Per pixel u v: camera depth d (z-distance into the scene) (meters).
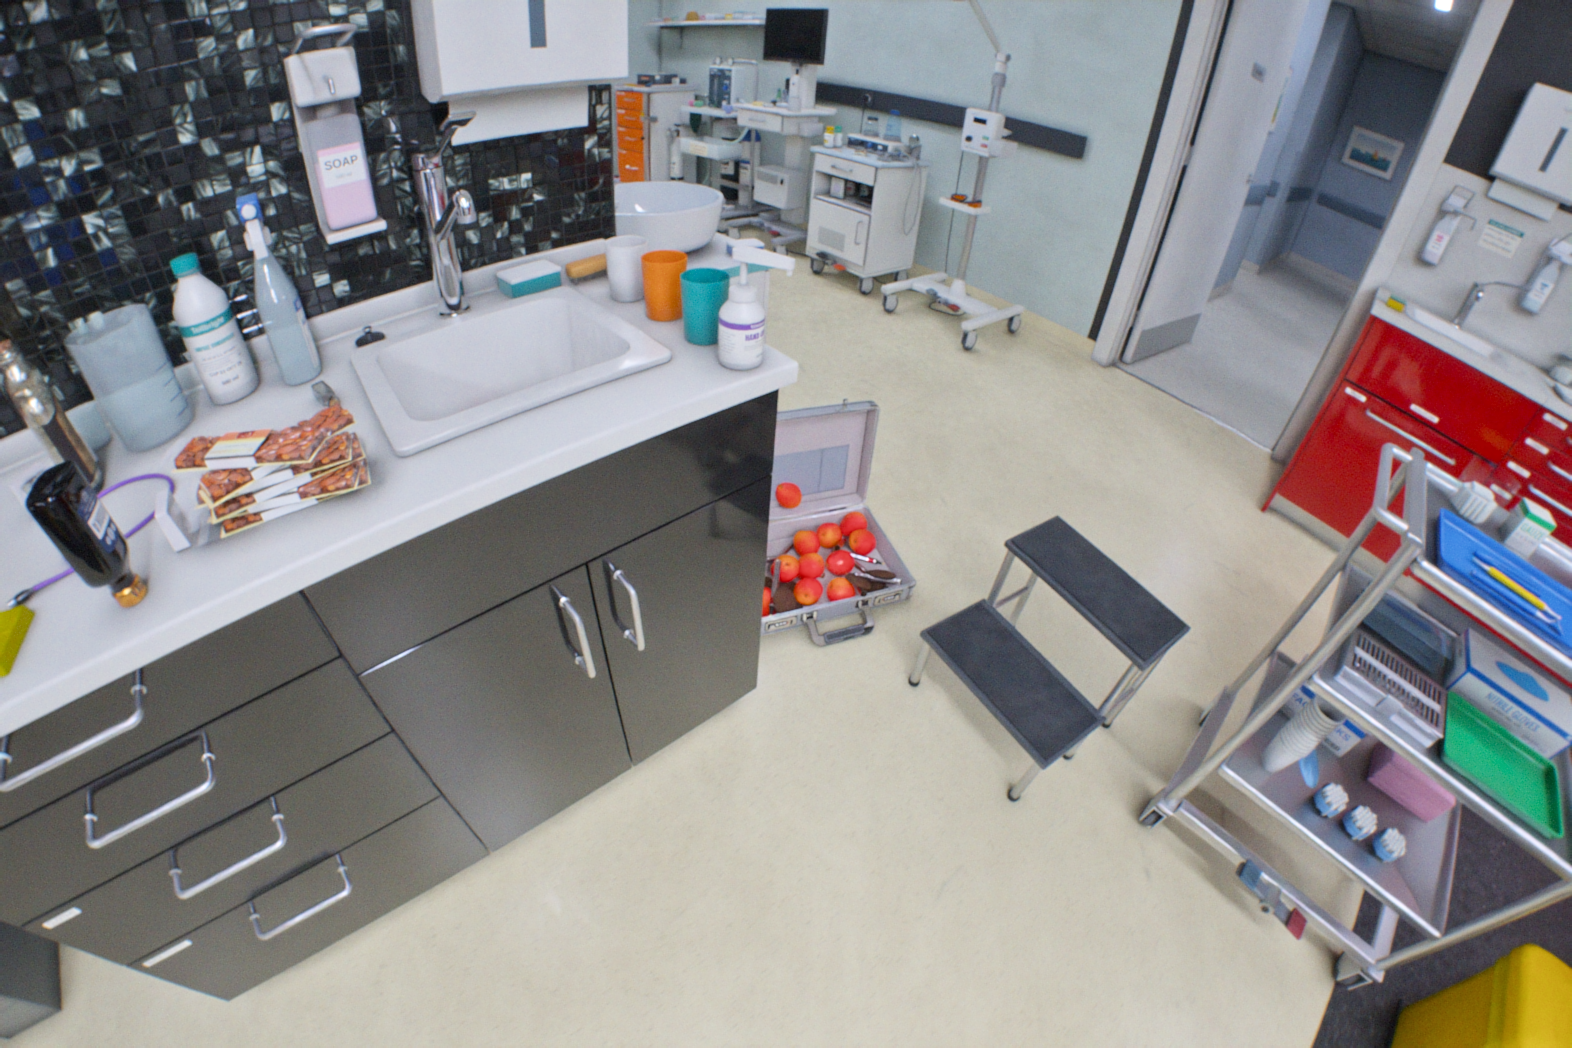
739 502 0.941
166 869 0.540
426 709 0.730
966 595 1.712
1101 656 1.565
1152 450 2.378
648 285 0.851
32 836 0.402
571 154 0.943
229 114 0.577
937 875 1.129
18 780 0.348
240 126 0.594
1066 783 1.285
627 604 0.894
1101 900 1.078
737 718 1.386
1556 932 0.871
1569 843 0.547
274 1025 0.769
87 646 0.388
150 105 0.505
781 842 1.172
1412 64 4.307
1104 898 1.081
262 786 0.599
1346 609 0.929
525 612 0.766
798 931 1.038
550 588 0.774
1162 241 2.789
